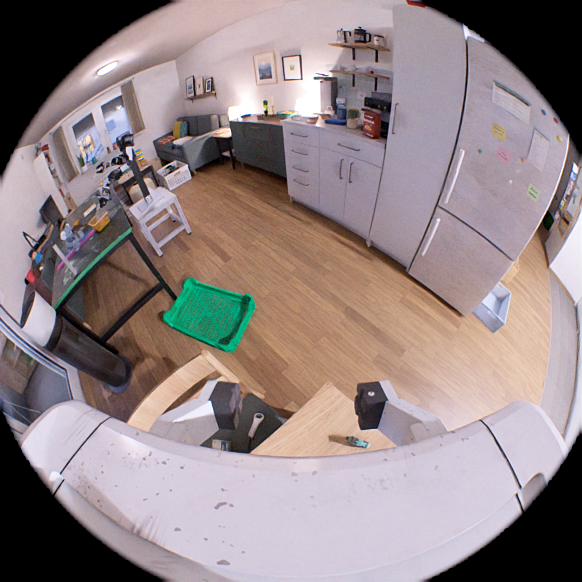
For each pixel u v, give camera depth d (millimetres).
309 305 1536
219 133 2457
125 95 1922
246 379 1270
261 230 1992
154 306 1591
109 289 1731
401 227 1414
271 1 528
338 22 719
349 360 1307
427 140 856
